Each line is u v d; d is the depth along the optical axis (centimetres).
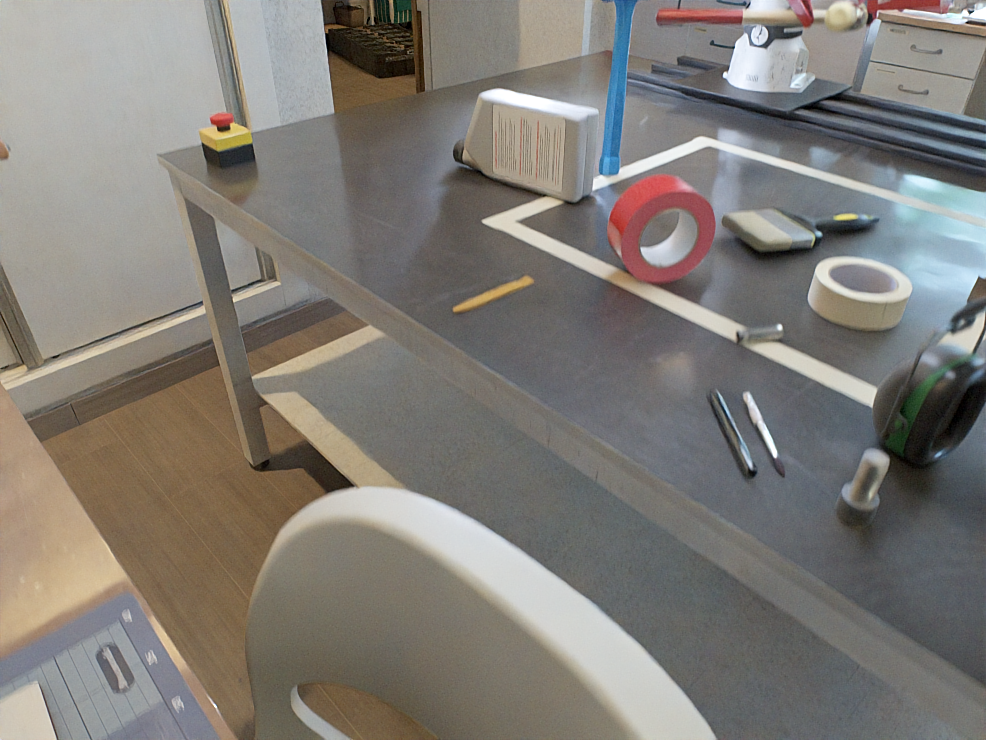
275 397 162.3
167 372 201.5
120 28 160.2
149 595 147.0
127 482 173.2
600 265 98.2
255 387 165.3
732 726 101.7
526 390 75.5
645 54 360.9
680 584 121.6
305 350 219.2
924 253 101.9
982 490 64.0
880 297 84.0
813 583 56.4
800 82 159.8
